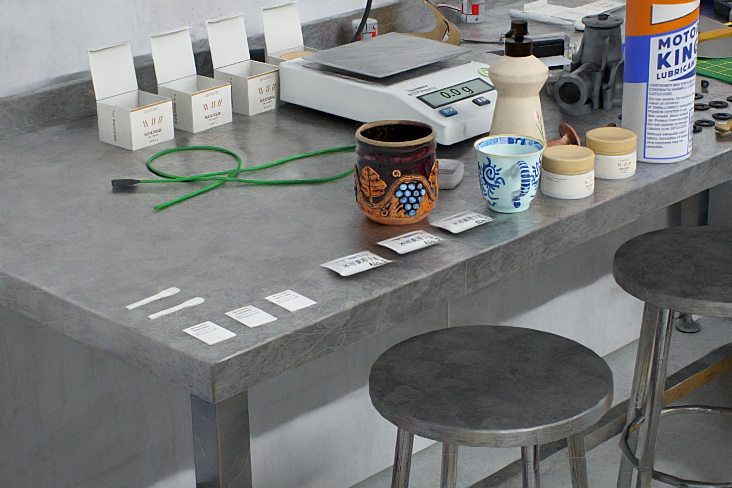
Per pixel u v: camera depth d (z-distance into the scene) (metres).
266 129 2.075
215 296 1.576
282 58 2.209
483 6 2.575
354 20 2.421
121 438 2.349
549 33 2.509
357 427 2.718
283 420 2.585
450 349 2.097
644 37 1.876
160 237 1.726
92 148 2.014
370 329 1.578
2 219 1.785
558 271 3.020
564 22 2.539
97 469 2.330
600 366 2.046
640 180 1.869
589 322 3.134
